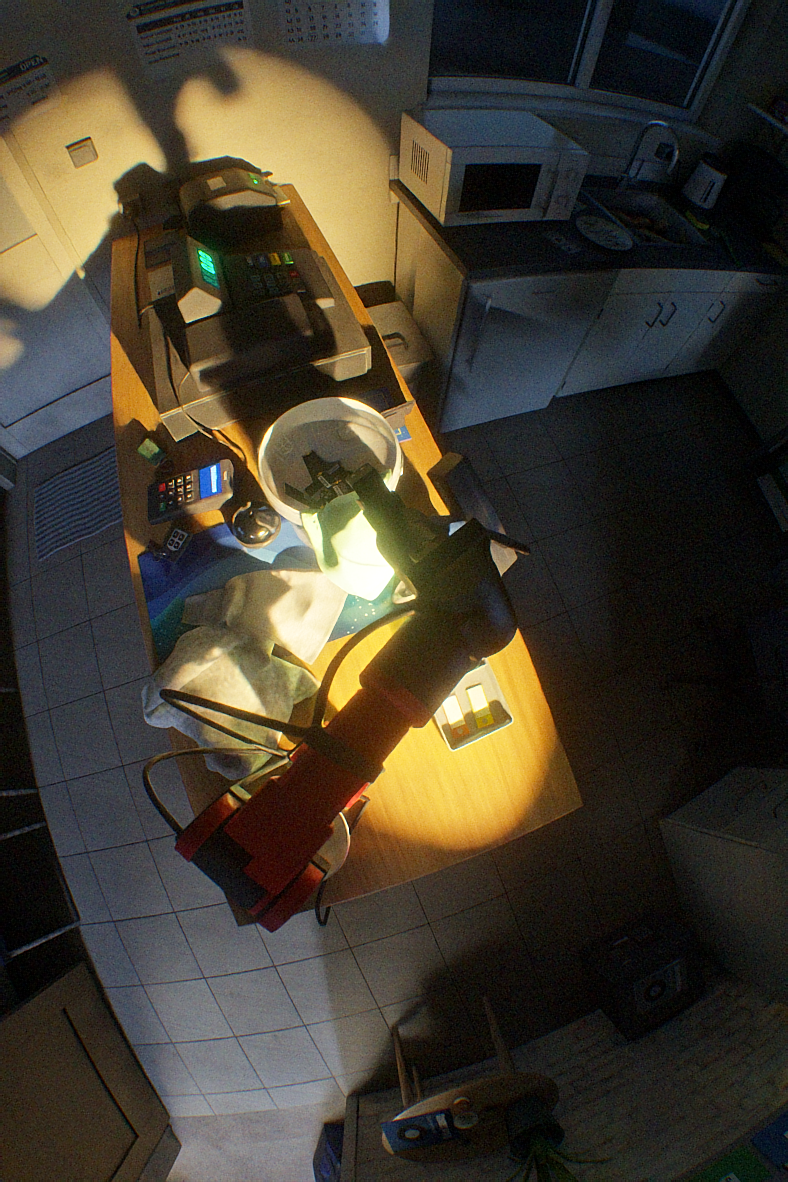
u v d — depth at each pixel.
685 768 1.561
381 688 0.297
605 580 1.770
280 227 1.012
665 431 1.987
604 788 1.548
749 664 1.184
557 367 1.650
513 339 1.415
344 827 0.612
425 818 0.665
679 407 2.036
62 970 1.267
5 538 1.789
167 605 0.747
